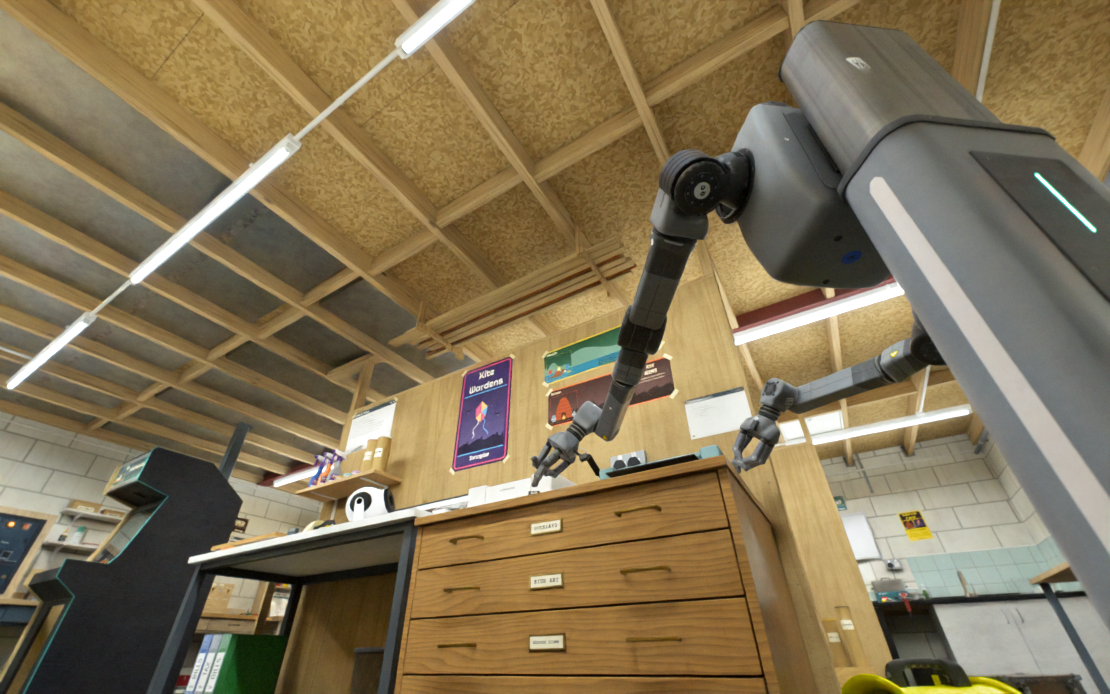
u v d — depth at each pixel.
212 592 4.790
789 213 0.731
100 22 1.714
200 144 1.994
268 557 1.872
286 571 2.330
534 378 2.319
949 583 4.451
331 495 2.664
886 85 0.633
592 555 1.062
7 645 3.672
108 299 2.771
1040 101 1.989
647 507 1.011
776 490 1.478
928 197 0.497
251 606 5.234
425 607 1.248
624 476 1.098
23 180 2.213
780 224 0.753
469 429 2.398
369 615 2.158
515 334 3.370
